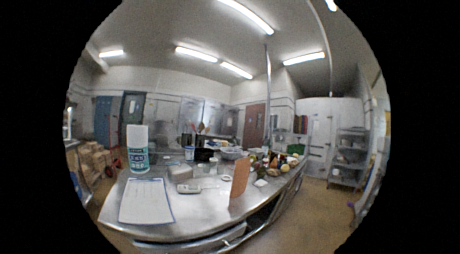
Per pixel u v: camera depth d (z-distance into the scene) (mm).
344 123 1143
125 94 1994
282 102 2285
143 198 204
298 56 1504
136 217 103
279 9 489
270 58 1978
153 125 711
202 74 3371
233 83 4050
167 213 192
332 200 605
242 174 381
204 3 551
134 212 116
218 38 1525
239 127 3753
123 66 1601
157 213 171
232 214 258
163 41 1342
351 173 694
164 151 786
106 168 589
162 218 161
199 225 186
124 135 2124
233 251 344
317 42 771
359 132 680
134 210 124
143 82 2334
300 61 1647
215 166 719
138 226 77
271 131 1576
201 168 646
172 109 3117
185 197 315
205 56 2150
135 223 79
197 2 503
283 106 2260
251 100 3301
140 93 2332
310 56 1239
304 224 482
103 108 1133
